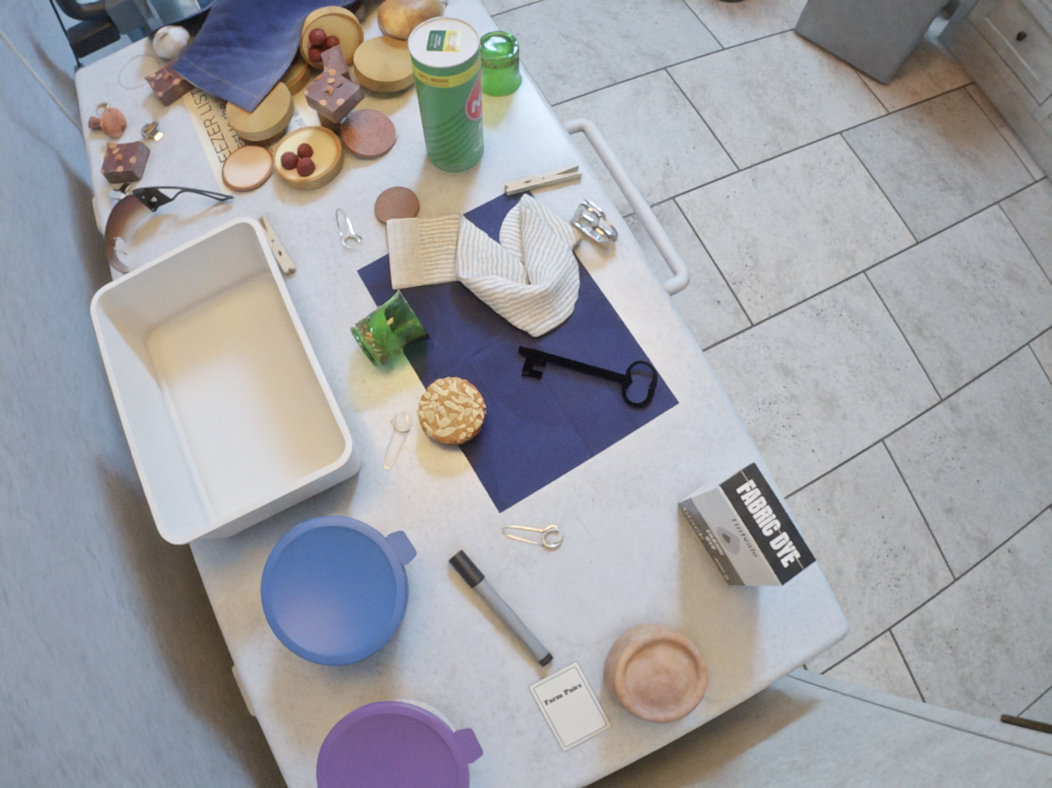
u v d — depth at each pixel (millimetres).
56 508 542
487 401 661
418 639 593
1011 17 1629
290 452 643
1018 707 1304
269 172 737
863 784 441
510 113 767
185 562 766
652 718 515
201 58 760
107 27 952
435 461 644
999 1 1640
